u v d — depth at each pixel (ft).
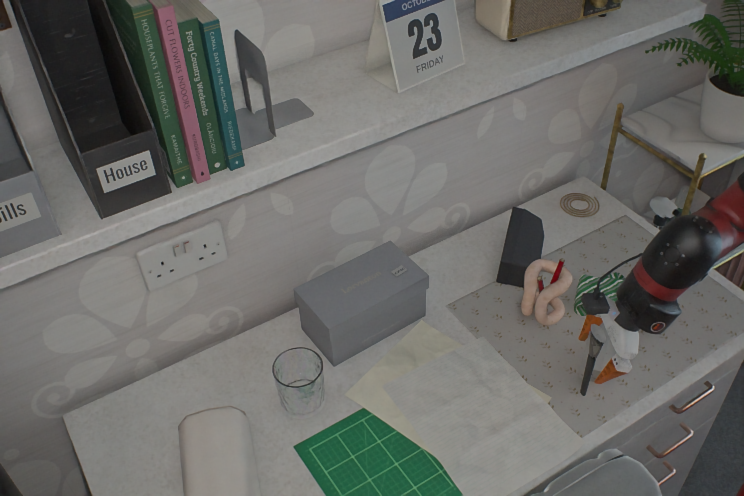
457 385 4.228
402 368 4.343
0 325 3.707
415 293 4.425
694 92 5.663
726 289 4.720
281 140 3.264
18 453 4.259
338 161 4.318
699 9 4.128
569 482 3.534
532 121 5.062
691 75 5.804
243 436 3.890
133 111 3.023
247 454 3.820
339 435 4.016
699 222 3.662
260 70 3.116
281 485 3.816
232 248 4.259
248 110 3.445
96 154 2.735
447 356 4.390
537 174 5.441
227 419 3.920
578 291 4.692
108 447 4.010
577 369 4.298
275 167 3.147
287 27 3.633
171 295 4.211
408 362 4.375
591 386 4.206
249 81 3.647
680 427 4.994
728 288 4.727
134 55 2.763
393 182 4.667
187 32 2.681
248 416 4.135
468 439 3.958
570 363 4.332
